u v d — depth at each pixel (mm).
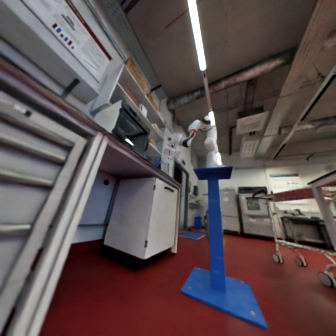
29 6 949
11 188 387
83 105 1265
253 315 589
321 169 3999
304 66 1984
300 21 1892
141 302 611
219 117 3852
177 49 2375
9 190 383
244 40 2157
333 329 579
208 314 583
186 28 2095
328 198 3488
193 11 1432
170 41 2276
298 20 1885
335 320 640
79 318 488
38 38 796
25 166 418
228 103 3356
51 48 841
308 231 3622
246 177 5009
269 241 3388
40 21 1005
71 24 1223
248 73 2388
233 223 4098
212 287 790
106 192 1344
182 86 3049
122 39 1904
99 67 1477
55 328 440
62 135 504
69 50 1179
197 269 1037
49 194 459
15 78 398
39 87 427
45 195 458
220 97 3216
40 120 446
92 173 588
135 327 478
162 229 1186
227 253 1685
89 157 582
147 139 1194
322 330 566
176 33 2167
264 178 4686
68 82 1067
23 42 826
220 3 1815
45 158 467
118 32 1836
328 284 1013
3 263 361
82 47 1306
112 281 755
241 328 527
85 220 1123
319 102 3056
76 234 1107
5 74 380
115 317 511
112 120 898
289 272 1243
